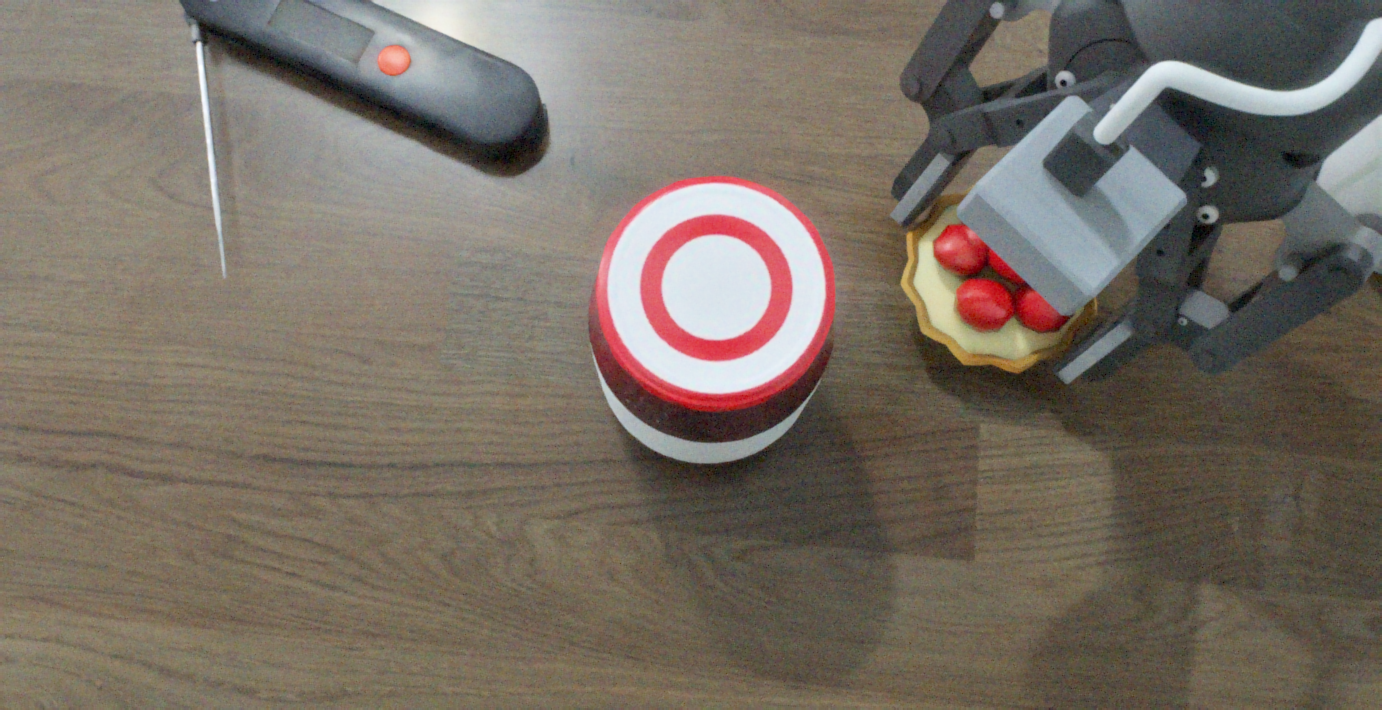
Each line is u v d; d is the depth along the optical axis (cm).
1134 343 35.1
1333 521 38.4
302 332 39.9
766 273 29.8
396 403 39.4
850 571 38.1
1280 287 30.2
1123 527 38.4
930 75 34.1
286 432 39.2
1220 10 24.9
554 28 42.4
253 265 40.4
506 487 38.7
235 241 40.6
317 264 40.5
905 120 41.6
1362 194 38.2
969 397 39.4
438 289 40.2
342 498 38.7
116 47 42.3
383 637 37.7
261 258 40.5
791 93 41.8
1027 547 38.3
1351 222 29.4
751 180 41.1
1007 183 24.4
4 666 37.5
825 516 38.5
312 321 40.0
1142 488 38.7
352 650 37.6
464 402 39.4
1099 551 38.2
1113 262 24.1
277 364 39.7
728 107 41.7
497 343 39.8
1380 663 37.5
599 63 42.1
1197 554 38.2
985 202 24.5
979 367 39.6
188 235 40.7
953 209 38.7
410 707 37.2
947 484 38.7
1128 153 24.9
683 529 38.4
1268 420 39.2
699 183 30.3
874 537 38.4
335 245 40.6
